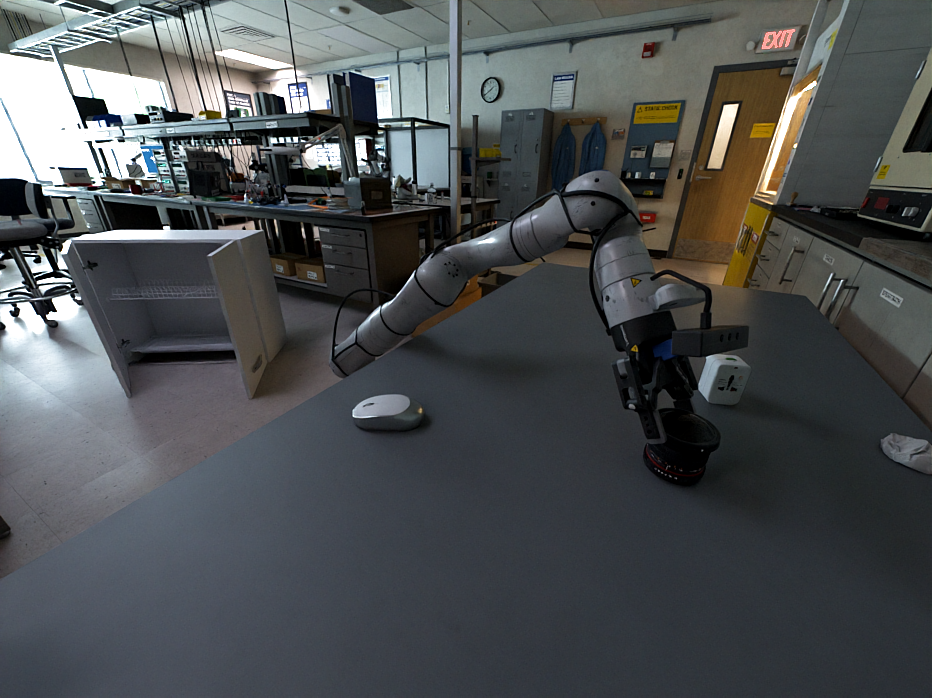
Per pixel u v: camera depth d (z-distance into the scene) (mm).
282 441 509
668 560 361
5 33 4702
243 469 460
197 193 3003
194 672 275
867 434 543
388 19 4614
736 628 308
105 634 296
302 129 3392
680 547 374
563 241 539
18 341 2406
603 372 699
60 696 261
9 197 3279
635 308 448
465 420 558
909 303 838
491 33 5024
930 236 1040
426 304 676
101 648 288
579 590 334
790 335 875
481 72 5347
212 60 6536
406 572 346
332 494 427
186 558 355
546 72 4961
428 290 650
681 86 4362
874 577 349
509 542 376
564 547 372
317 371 2113
